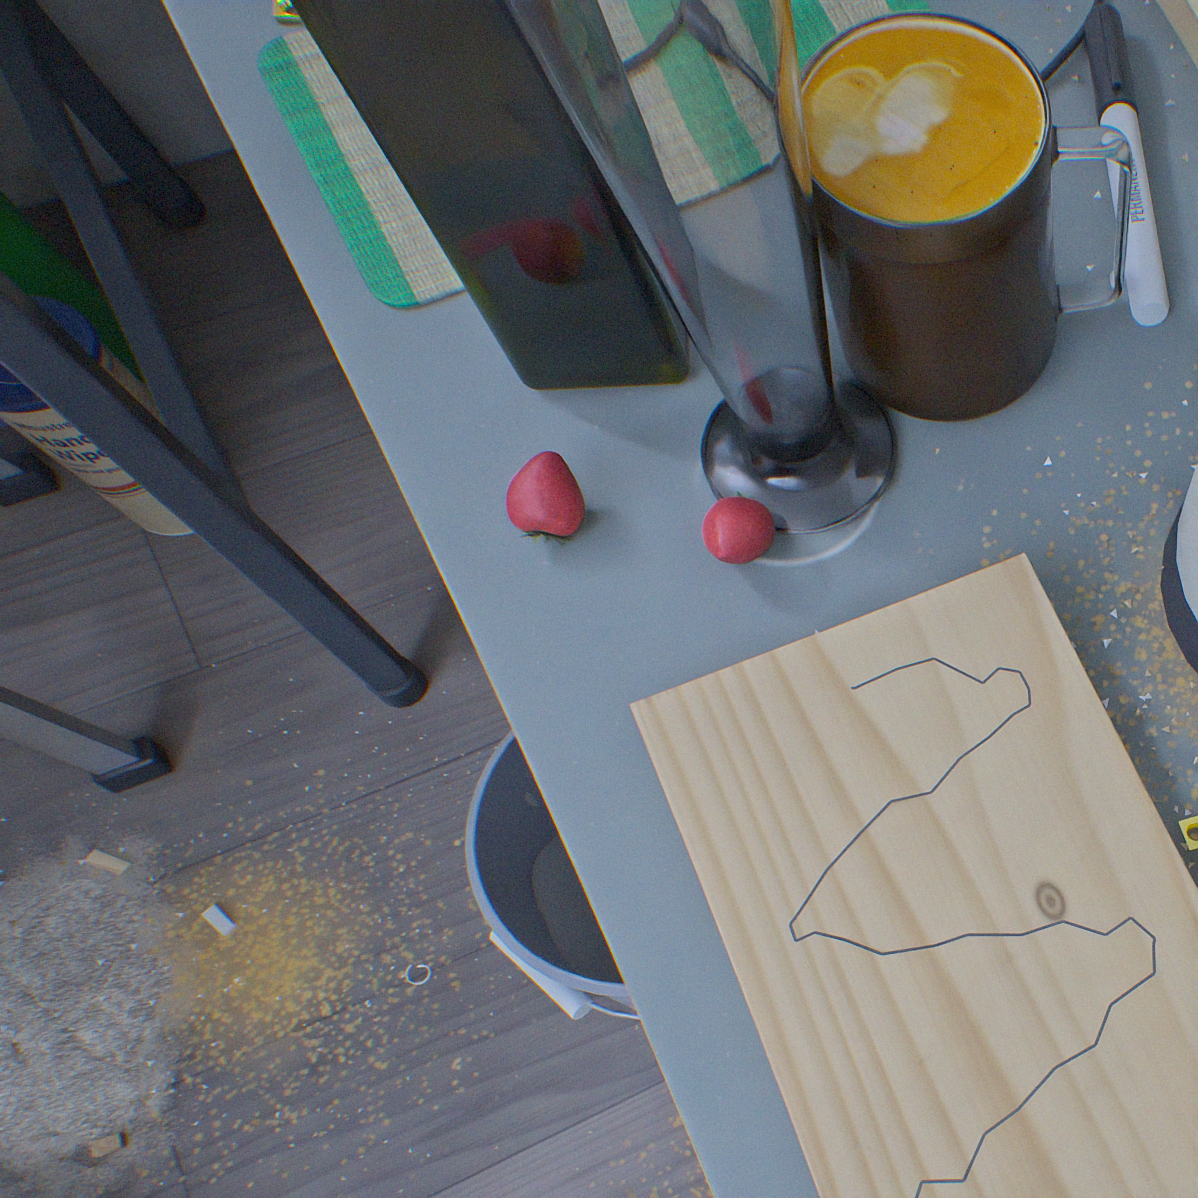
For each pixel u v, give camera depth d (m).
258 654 1.340
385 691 1.294
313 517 1.391
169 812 1.287
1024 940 0.434
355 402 1.435
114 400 0.940
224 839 1.278
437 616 1.354
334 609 1.178
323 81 0.571
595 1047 1.210
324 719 1.318
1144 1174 0.409
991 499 0.512
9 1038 1.204
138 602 1.358
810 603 0.497
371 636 1.236
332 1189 1.173
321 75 0.572
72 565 1.371
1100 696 0.484
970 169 0.441
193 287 1.479
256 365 1.449
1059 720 0.460
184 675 1.333
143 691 1.327
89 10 1.390
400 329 0.536
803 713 0.461
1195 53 0.574
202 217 1.502
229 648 1.342
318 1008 1.225
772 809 0.450
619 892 0.460
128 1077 1.203
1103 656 0.489
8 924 1.251
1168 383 0.528
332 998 1.226
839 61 0.455
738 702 0.463
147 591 1.362
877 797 0.451
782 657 0.469
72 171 1.187
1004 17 0.588
